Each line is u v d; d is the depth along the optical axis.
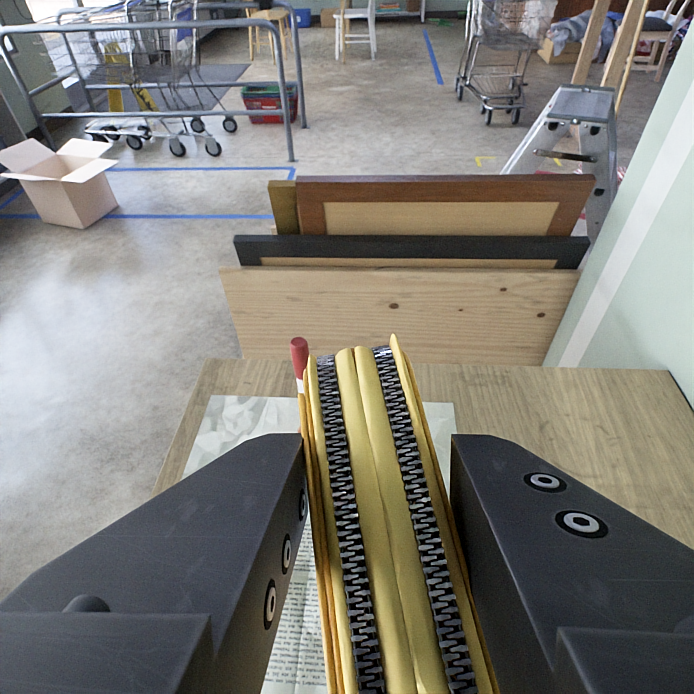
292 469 0.105
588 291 0.803
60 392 1.752
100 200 2.717
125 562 0.072
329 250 0.851
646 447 0.495
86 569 0.071
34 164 2.604
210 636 0.053
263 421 0.537
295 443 0.117
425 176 0.747
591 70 4.652
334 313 0.953
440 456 0.495
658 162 0.609
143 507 0.089
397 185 0.748
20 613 0.054
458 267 0.871
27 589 0.067
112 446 1.565
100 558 0.074
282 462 0.106
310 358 0.135
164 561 0.072
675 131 0.575
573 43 4.738
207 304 2.111
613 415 0.527
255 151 3.425
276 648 0.372
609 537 0.076
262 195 2.894
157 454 1.535
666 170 0.591
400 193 0.760
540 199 0.753
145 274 2.306
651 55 4.415
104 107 4.343
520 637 0.063
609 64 2.876
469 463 0.103
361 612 0.094
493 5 3.177
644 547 0.073
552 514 0.083
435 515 0.104
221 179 3.090
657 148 0.612
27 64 3.608
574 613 0.060
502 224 0.805
